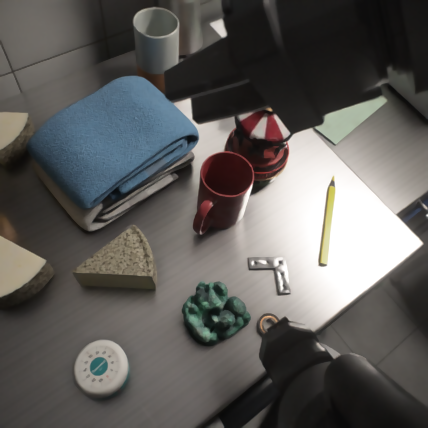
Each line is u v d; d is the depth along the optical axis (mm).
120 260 567
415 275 1790
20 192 666
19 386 531
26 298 576
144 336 576
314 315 616
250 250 657
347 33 198
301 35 202
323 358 330
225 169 661
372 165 896
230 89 280
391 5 198
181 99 263
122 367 512
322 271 652
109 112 639
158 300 603
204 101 288
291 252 662
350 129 934
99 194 582
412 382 1569
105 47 876
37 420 514
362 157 904
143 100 651
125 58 837
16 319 570
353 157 902
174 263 633
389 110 983
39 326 569
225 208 614
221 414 737
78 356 513
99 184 582
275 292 627
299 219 694
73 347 560
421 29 188
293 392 299
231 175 671
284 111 257
